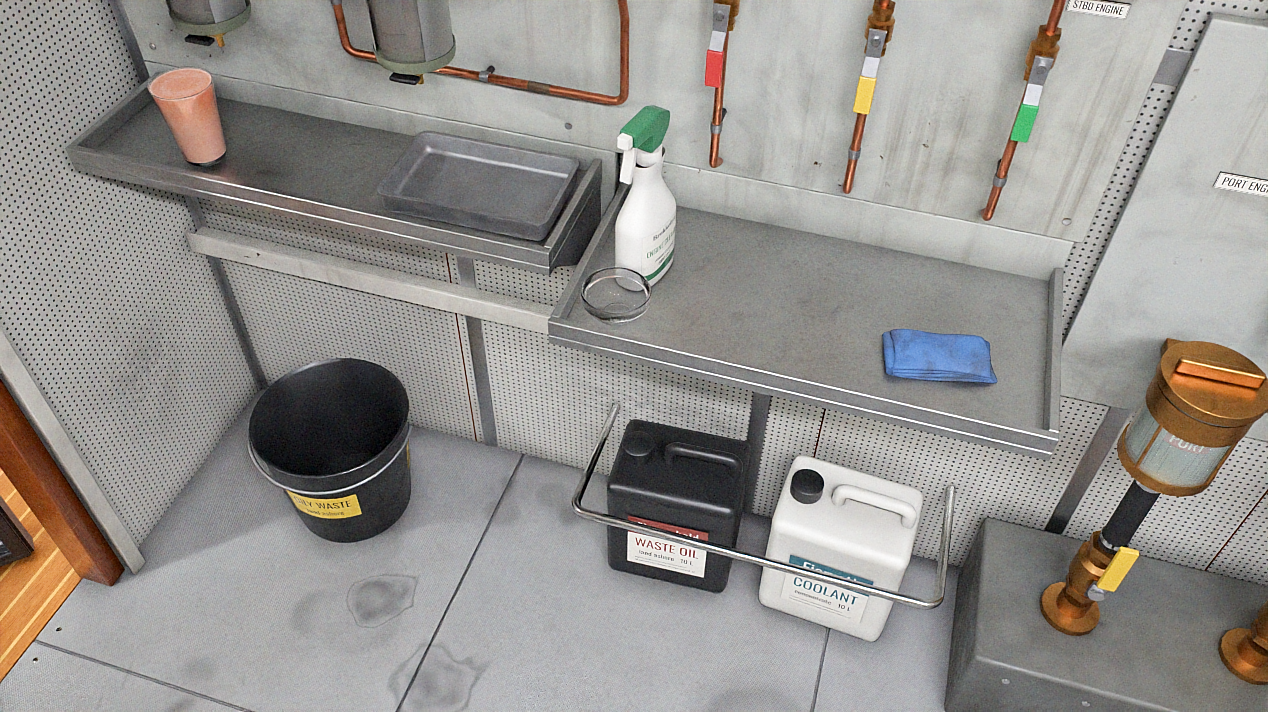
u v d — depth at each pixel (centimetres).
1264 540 162.5
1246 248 125.6
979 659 156.6
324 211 138.4
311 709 169.7
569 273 167.1
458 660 176.2
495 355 187.9
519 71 139.4
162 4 150.0
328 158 148.9
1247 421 118.7
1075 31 113.4
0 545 185.6
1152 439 126.4
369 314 190.6
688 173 143.0
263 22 146.7
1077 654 157.2
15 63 140.2
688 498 167.9
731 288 135.4
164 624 180.0
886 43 121.0
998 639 158.7
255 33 148.6
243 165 147.4
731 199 143.9
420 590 185.5
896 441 171.9
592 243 137.4
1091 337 142.0
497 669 175.2
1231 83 112.3
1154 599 164.1
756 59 127.5
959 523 182.0
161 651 176.4
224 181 140.6
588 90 138.2
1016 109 121.9
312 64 149.5
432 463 205.5
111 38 155.9
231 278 195.5
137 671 173.8
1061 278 134.1
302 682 172.9
